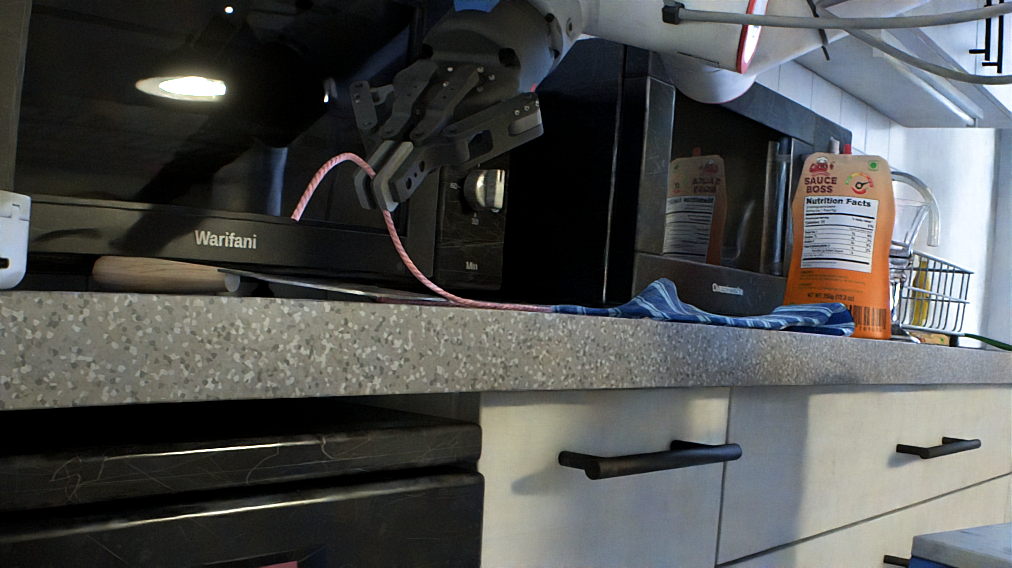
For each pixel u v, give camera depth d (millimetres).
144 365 339
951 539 742
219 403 543
